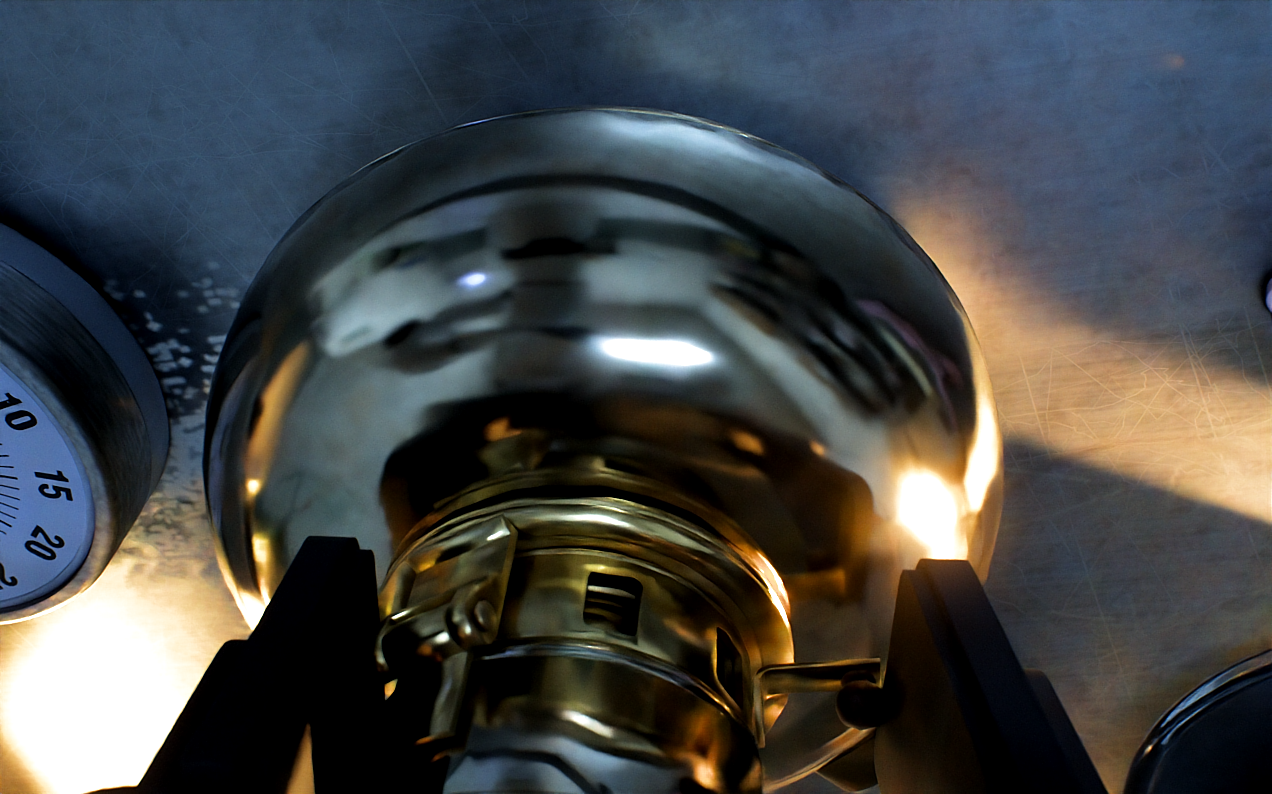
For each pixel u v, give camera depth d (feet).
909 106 0.529
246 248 0.597
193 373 0.649
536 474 0.429
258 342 0.457
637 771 0.349
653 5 0.508
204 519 0.720
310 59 0.532
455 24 0.518
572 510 0.419
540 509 0.420
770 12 0.507
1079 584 0.709
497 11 0.513
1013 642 0.745
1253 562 0.689
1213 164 0.537
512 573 0.421
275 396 0.446
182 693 0.829
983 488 0.478
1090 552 0.692
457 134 0.461
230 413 0.469
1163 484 0.657
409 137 0.553
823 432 0.424
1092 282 0.579
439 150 0.454
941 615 0.381
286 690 0.332
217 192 0.578
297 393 0.440
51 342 0.567
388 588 0.451
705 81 0.528
